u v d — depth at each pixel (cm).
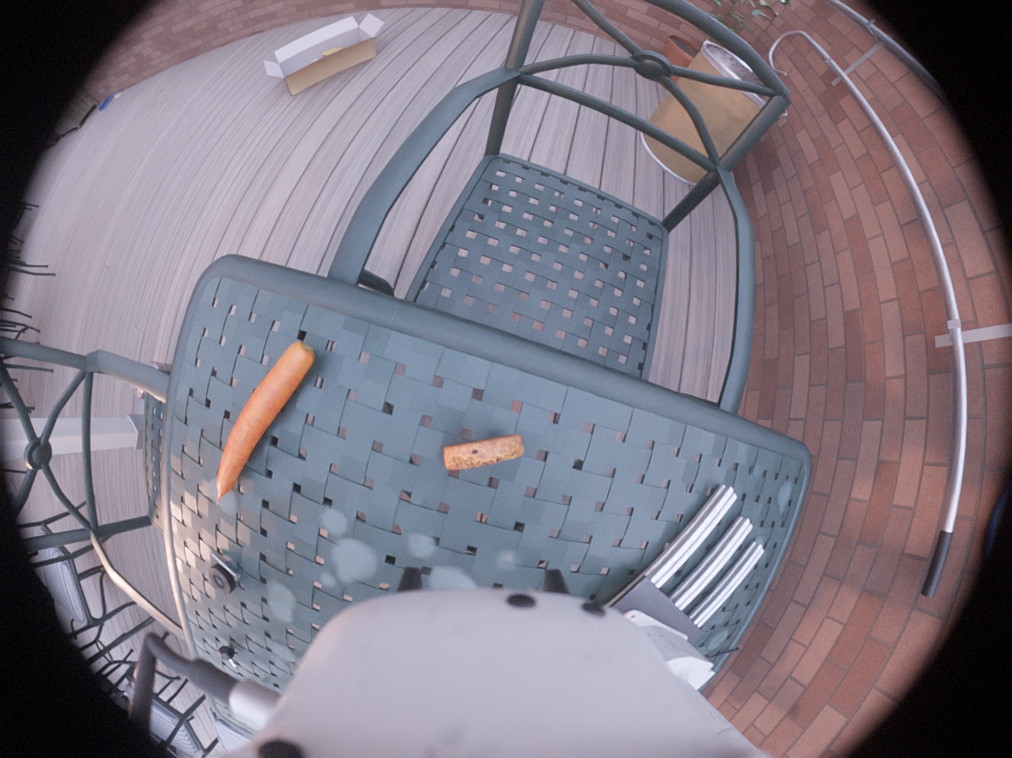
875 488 39.3
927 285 26.5
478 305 59.4
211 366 24.3
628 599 25.3
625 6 95.4
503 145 109.4
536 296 61.0
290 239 95.0
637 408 29.9
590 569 28.0
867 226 47.9
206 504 22.4
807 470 33.6
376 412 26.6
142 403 75.7
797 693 25.9
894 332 40.8
